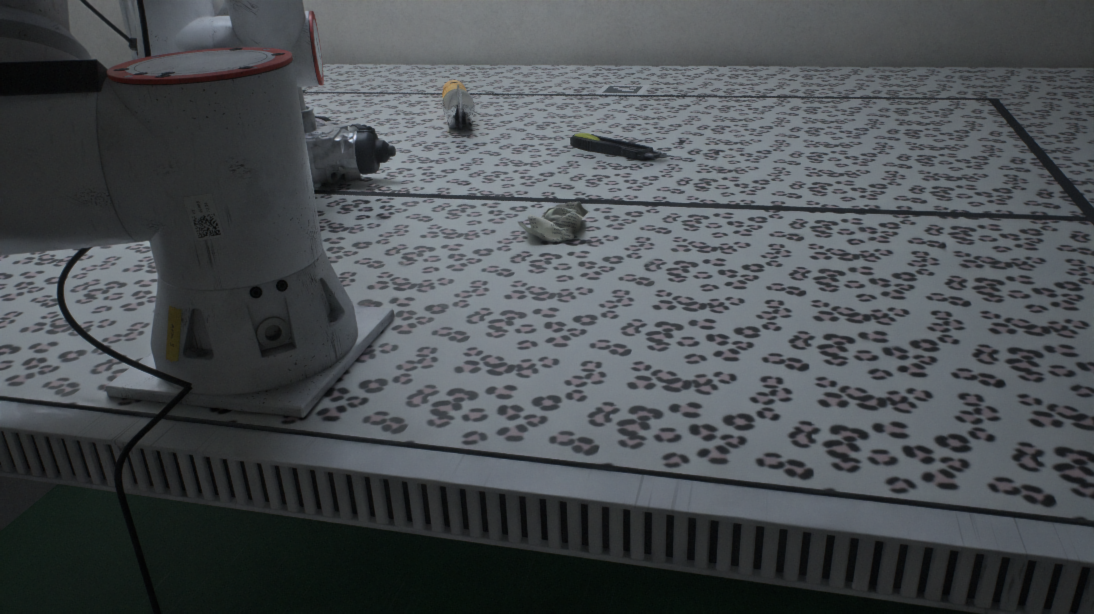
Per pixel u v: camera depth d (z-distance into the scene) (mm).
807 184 997
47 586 1238
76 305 771
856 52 1643
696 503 495
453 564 1246
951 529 467
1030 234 834
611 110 1368
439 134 1273
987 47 1587
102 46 1756
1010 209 897
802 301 721
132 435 582
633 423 566
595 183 1032
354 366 650
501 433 562
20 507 1635
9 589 1235
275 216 584
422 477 528
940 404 572
